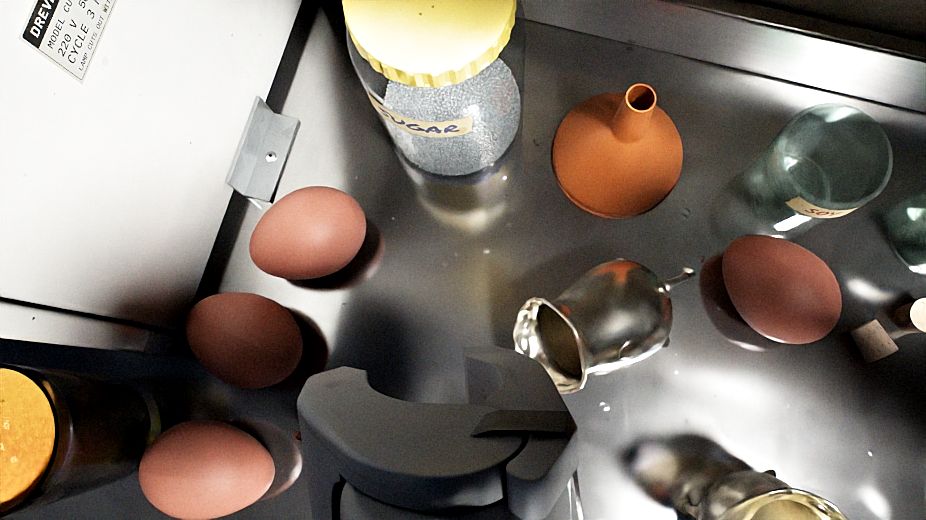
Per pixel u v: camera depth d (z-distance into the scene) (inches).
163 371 17.98
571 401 17.46
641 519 16.84
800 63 17.91
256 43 17.41
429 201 18.63
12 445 13.79
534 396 8.33
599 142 17.02
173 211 15.71
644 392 17.43
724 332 17.66
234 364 15.76
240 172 18.13
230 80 16.65
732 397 17.33
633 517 16.86
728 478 15.58
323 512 8.43
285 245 16.29
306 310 18.16
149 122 13.99
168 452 15.38
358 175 18.85
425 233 18.46
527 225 18.40
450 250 18.34
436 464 6.90
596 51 19.32
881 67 17.13
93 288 13.63
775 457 17.01
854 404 17.19
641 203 17.89
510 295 18.04
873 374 17.32
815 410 17.20
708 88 18.98
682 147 18.67
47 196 11.78
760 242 16.32
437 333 17.92
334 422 7.96
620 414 17.35
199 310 16.36
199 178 16.43
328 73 19.48
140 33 13.01
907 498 16.72
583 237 18.28
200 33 14.92
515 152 18.81
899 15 16.21
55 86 11.31
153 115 14.06
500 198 18.57
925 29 16.43
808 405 17.23
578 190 18.00
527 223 18.41
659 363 17.56
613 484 17.02
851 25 17.03
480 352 10.60
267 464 16.18
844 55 17.07
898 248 17.92
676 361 17.56
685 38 18.25
